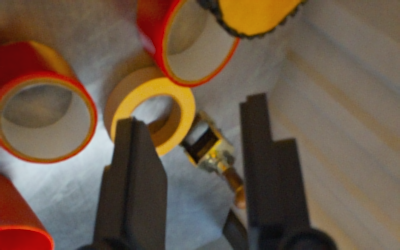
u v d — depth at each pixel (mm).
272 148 68
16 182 359
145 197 82
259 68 407
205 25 317
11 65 232
